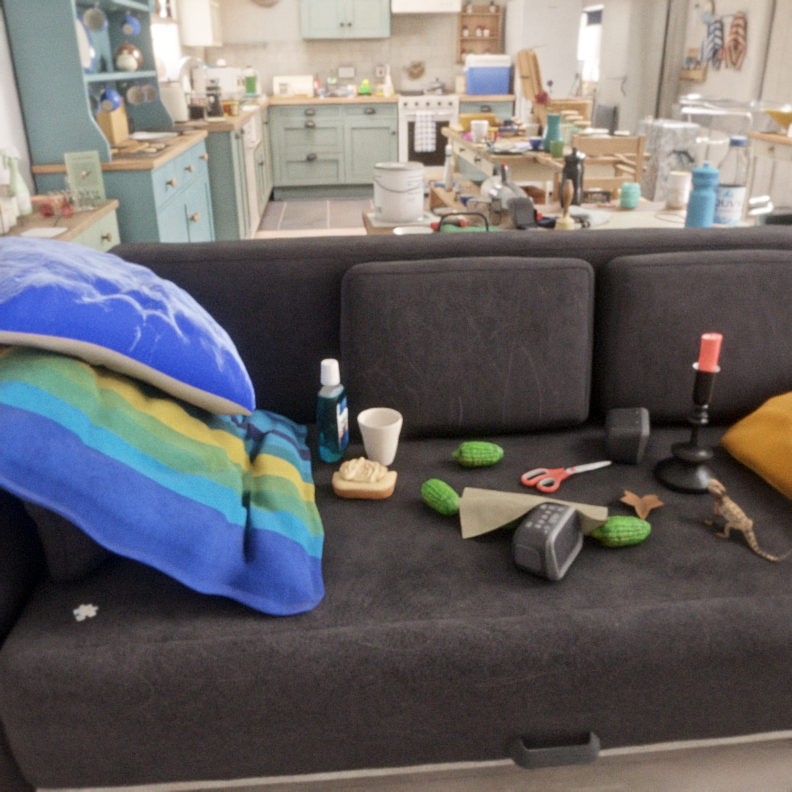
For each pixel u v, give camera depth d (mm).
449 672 1113
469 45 7134
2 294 1088
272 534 1204
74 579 1238
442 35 7075
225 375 1304
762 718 1212
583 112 4690
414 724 1146
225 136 4135
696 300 1620
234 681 1088
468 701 1136
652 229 1777
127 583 1235
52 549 1214
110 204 2717
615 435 1550
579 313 1618
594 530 1301
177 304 1315
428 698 1127
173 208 3201
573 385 1655
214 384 1295
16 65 2643
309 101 6654
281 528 1226
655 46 7538
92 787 1159
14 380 1094
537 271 1597
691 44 7134
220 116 4389
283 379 1764
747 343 1650
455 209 2460
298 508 1281
